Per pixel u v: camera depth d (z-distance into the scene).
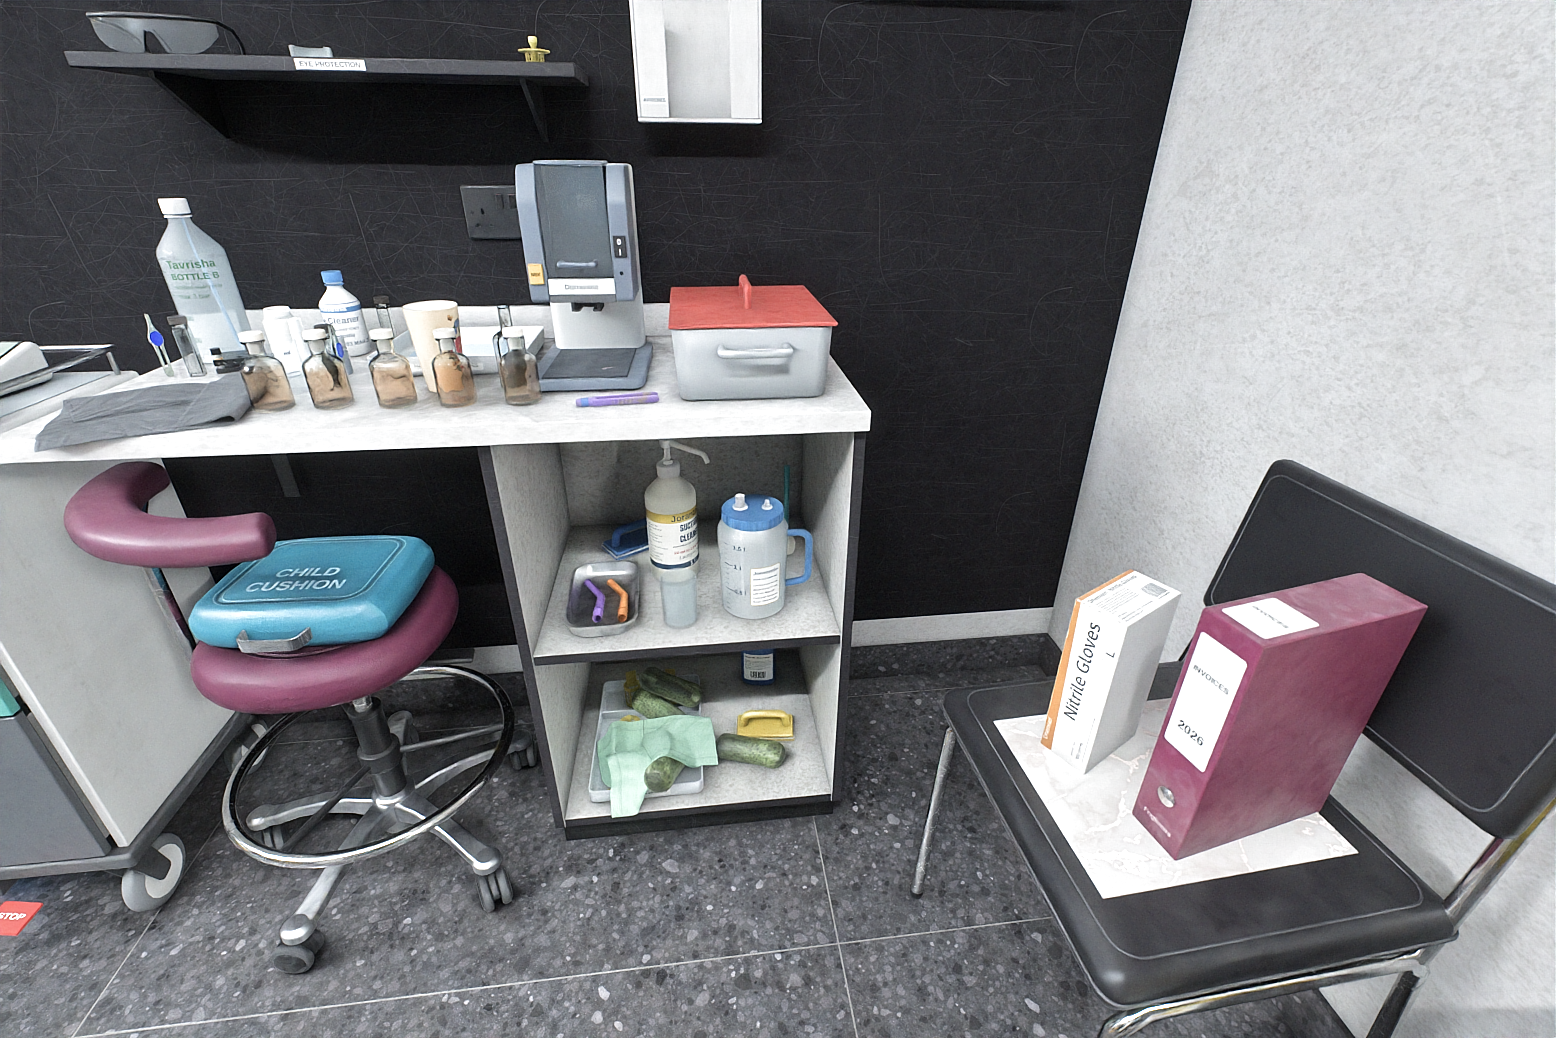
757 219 1.278
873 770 1.541
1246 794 0.778
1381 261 0.899
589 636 1.147
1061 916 0.763
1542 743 0.665
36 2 1.020
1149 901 0.757
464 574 1.536
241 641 0.973
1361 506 0.843
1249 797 0.783
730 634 1.162
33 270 1.173
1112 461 1.503
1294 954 0.716
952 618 1.766
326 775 1.517
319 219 1.191
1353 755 0.974
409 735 1.564
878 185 1.277
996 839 1.388
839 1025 1.090
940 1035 1.079
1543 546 0.742
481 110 1.149
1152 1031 1.086
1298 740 0.759
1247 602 0.722
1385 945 0.735
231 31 1.009
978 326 1.423
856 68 1.188
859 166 1.259
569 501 1.466
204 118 1.064
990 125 1.255
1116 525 1.500
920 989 1.138
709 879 1.307
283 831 1.327
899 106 1.223
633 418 0.929
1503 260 0.765
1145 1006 0.716
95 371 1.256
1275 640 0.665
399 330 1.277
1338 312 0.962
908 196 1.292
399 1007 1.108
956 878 1.313
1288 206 1.034
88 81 1.069
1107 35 1.212
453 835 1.253
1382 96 0.887
